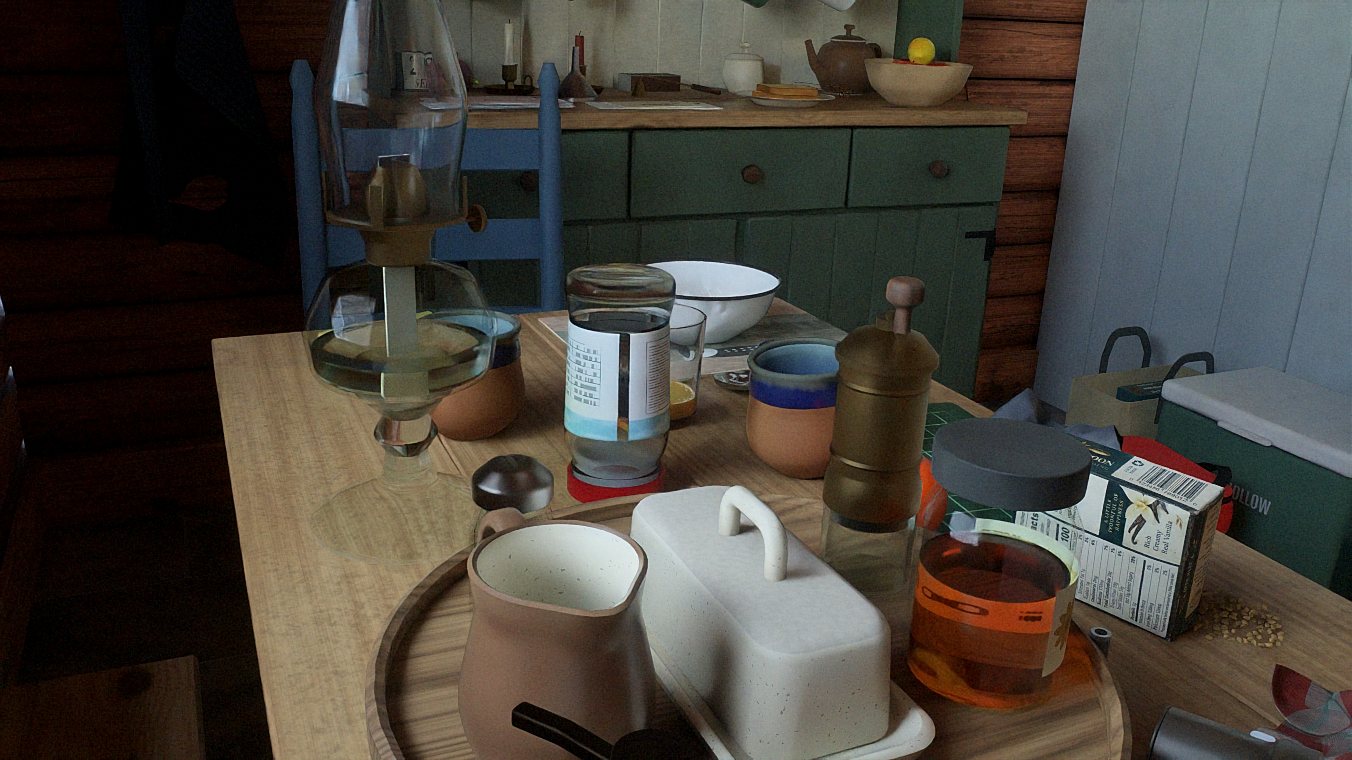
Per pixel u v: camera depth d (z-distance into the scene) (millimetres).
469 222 698
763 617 443
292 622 604
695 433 889
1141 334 2652
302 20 2166
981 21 2835
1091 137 2953
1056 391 3175
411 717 466
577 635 384
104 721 978
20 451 2285
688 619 484
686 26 2454
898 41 2671
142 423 2279
